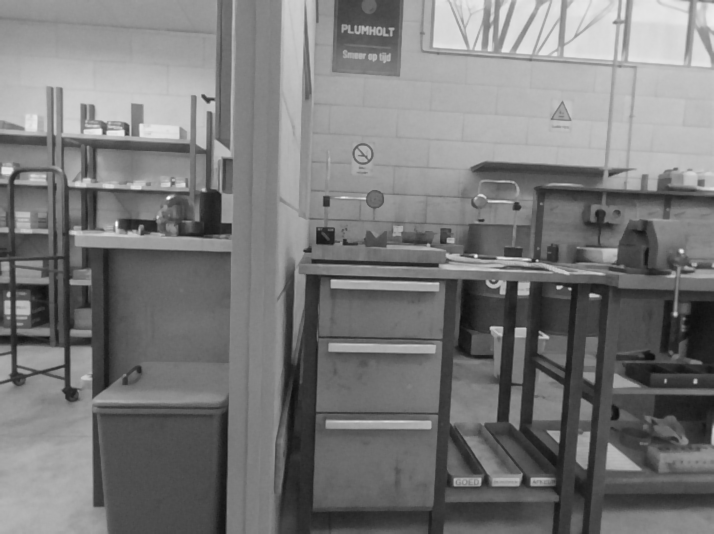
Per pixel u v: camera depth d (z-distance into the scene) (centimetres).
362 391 134.3
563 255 176.5
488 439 177.2
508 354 191.2
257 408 103.4
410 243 355.0
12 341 259.3
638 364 166.4
